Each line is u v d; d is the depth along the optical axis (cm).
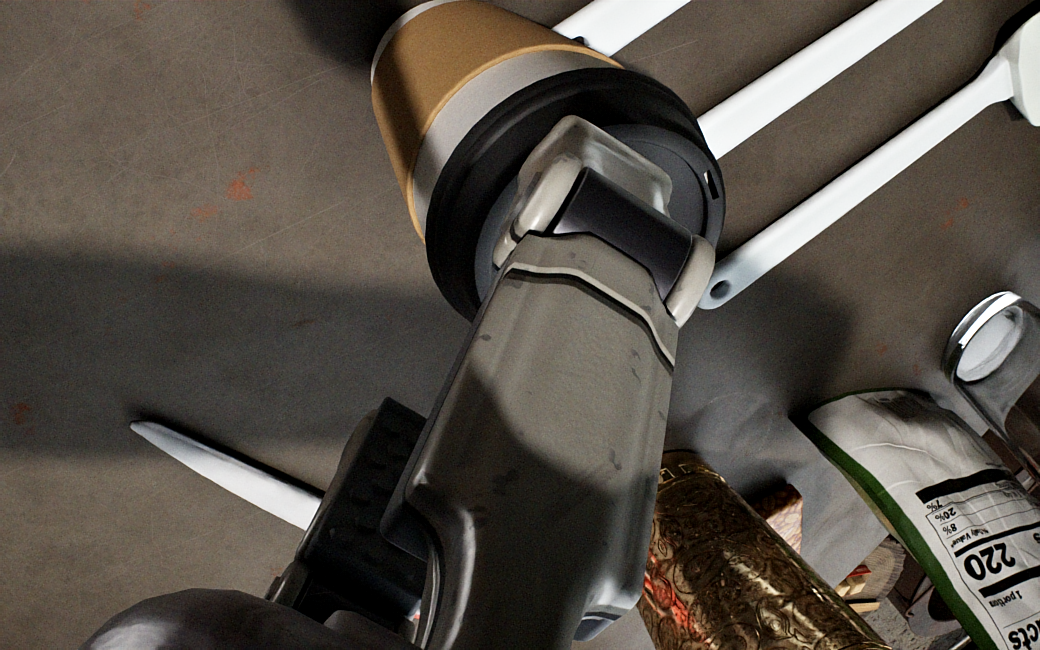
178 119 24.0
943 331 45.9
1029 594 35.8
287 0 23.3
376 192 28.0
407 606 10.4
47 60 21.5
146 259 26.1
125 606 34.2
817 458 48.0
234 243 27.0
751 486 46.8
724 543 36.6
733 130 31.2
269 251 27.7
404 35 22.7
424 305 31.4
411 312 31.3
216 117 24.4
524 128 16.8
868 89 33.6
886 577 184.6
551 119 16.8
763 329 39.5
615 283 7.0
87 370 27.4
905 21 31.0
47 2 20.6
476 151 17.1
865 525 55.6
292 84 24.8
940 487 39.5
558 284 6.6
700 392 40.3
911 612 214.1
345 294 29.8
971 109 35.1
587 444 5.5
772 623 33.0
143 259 26.0
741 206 34.5
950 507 38.4
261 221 27.0
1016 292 46.9
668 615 36.1
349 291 29.8
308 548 10.3
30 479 28.8
